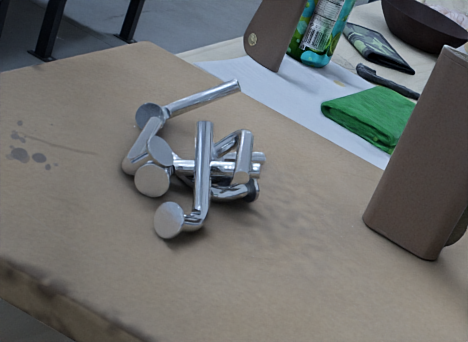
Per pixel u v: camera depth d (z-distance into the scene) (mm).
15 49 2628
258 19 885
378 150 831
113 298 295
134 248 329
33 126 375
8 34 2702
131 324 288
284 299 348
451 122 419
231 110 505
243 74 840
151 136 365
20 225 307
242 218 392
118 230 335
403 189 437
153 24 3469
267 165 459
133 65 494
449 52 411
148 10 3601
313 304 355
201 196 361
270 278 357
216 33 3769
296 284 363
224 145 410
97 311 286
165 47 3293
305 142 516
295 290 358
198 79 525
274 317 333
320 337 336
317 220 428
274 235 393
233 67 845
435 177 430
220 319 315
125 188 366
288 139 507
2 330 376
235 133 407
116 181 367
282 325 331
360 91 941
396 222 443
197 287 326
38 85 413
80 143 382
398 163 434
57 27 2641
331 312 356
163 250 337
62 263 299
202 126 365
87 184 354
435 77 417
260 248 376
